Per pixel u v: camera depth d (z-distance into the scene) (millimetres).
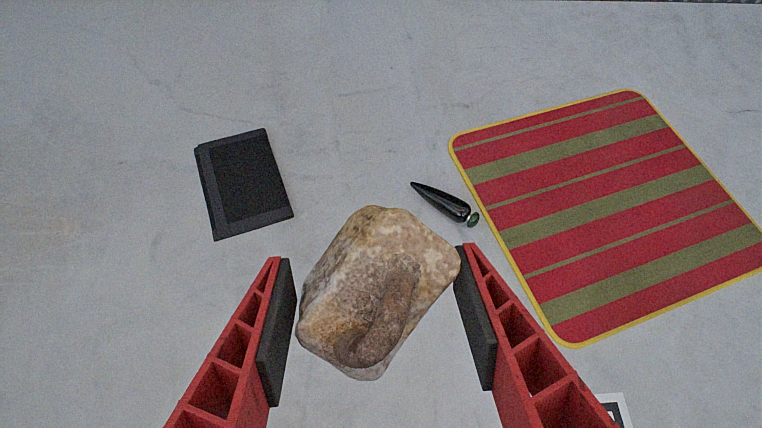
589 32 629
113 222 444
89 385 367
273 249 437
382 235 92
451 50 596
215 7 618
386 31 609
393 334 80
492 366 82
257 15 613
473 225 444
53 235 433
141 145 493
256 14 614
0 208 445
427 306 97
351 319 94
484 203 472
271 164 477
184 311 402
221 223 438
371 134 516
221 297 410
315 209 462
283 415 363
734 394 387
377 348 80
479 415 370
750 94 582
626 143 524
